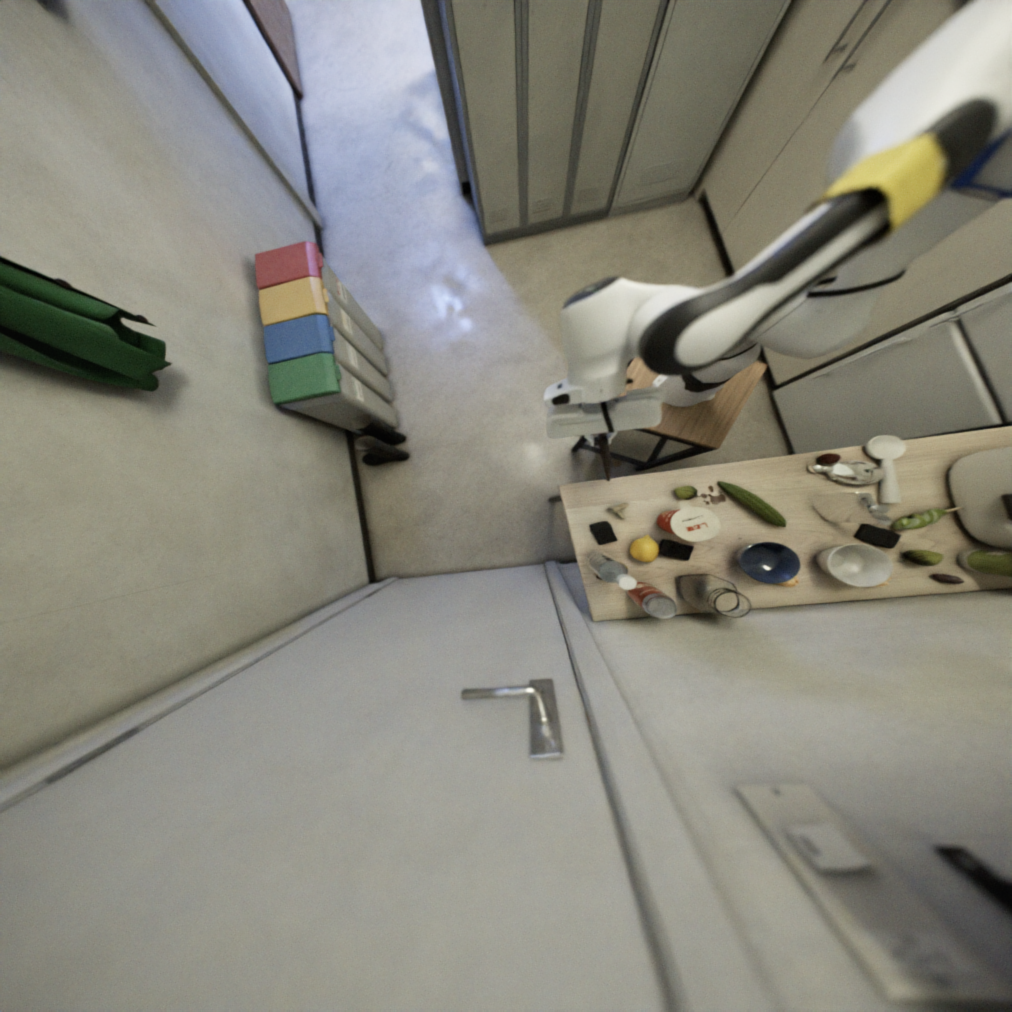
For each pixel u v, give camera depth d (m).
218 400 0.889
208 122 1.104
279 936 0.215
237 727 0.461
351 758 0.371
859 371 0.978
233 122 1.239
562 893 0.219
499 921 0.208
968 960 0.165
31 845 0.309
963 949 0.169
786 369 1.216
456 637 0.693
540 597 0.908
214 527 0.794
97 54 0.780
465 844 0.259
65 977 0.208
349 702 0.490
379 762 0.360
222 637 0.752
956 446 0.624
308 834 0.285
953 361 0.773
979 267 0.697
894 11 0.733
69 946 0.224
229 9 1.393
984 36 0.180
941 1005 0.155
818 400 1.126
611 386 0.406
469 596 1.014
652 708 0.390
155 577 0.650
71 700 0.503
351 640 0.755
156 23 0.980
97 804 0.350
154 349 0.668
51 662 0.493
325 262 1.159
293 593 0.993
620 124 1.153
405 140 1.759
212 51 1.213
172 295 0.827
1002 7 0.177
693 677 0.442
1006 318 0.680
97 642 0.547
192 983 0.197
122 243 0.736
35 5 0.674
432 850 0.258
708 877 0.210
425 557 1.473
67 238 0.636
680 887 0.206
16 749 0.445
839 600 0.621
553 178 1.315
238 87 1.325
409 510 1.509
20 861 0.294
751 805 0.257
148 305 0.761
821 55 0.886
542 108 1.077
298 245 1.097
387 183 1.742
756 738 0.326
